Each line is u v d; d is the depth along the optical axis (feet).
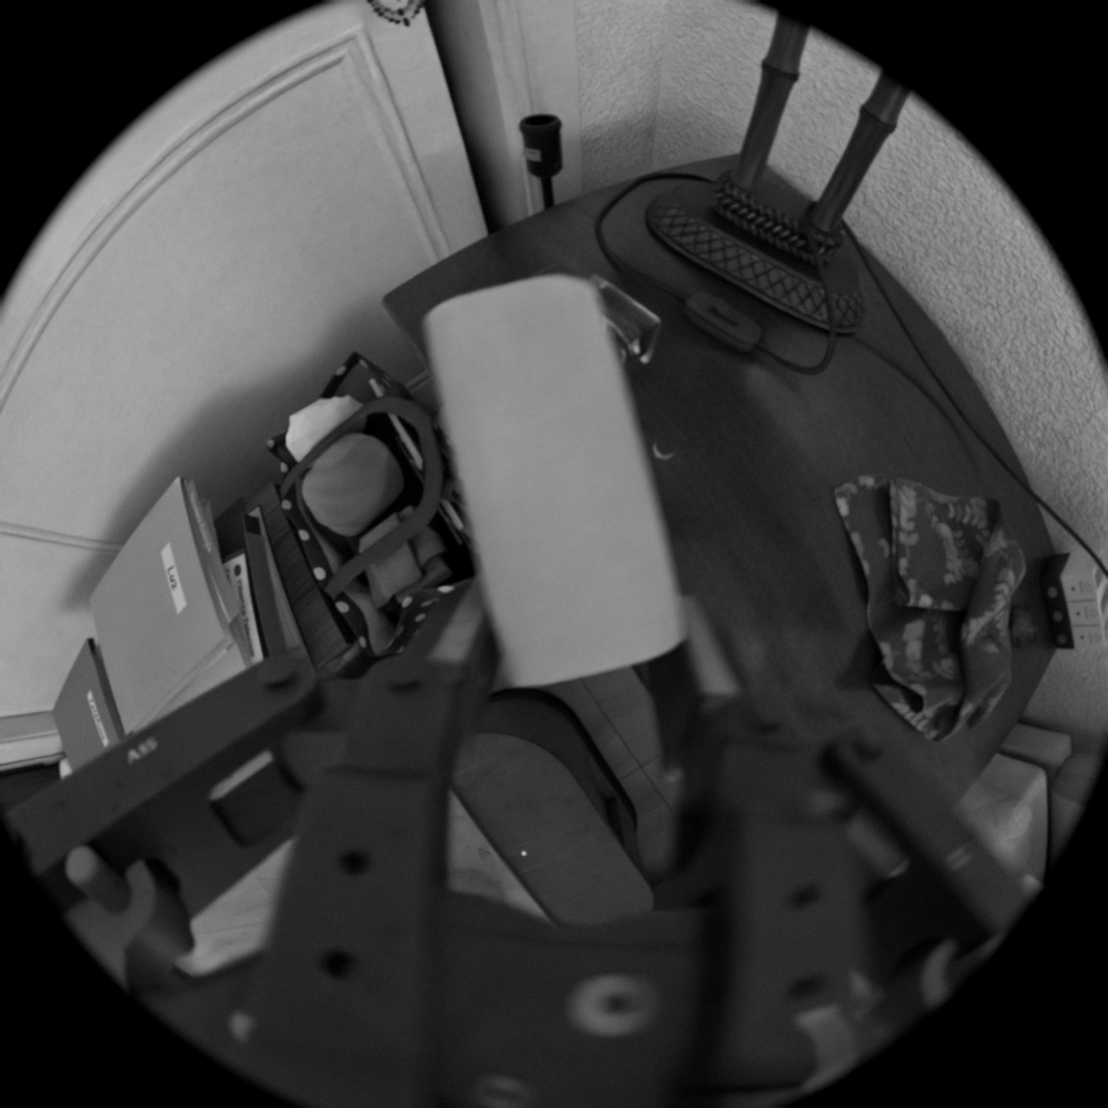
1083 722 0.632
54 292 0.498
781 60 0.296
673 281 0.910
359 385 1.692
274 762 0.164
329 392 1.546
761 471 0.837
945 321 0.836
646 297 0.911
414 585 1.504
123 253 0.636
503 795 1.659
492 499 0.215
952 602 0.666
